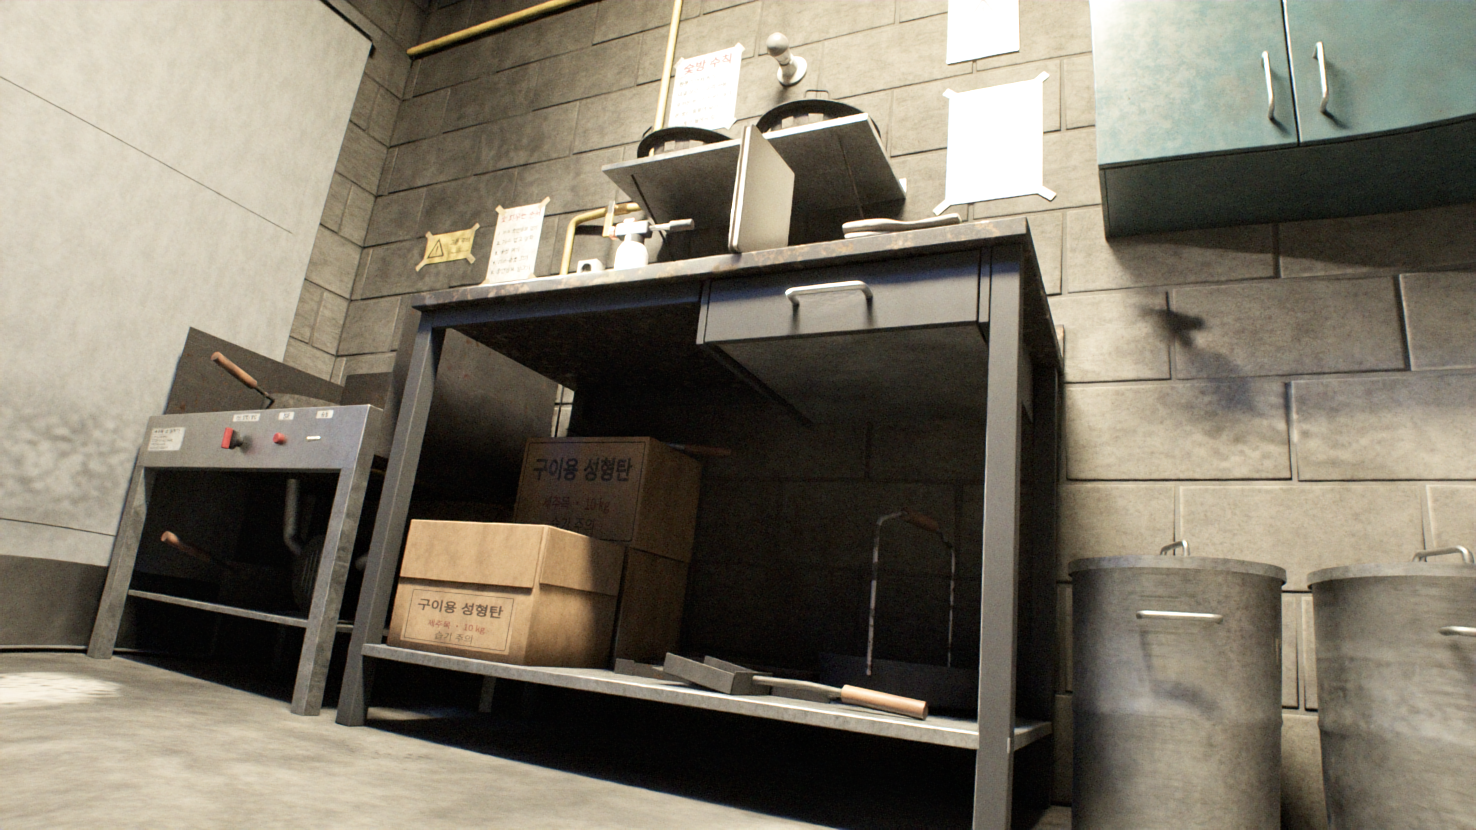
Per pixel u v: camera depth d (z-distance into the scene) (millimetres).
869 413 1668
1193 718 1059
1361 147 1296
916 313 1197
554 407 2230
